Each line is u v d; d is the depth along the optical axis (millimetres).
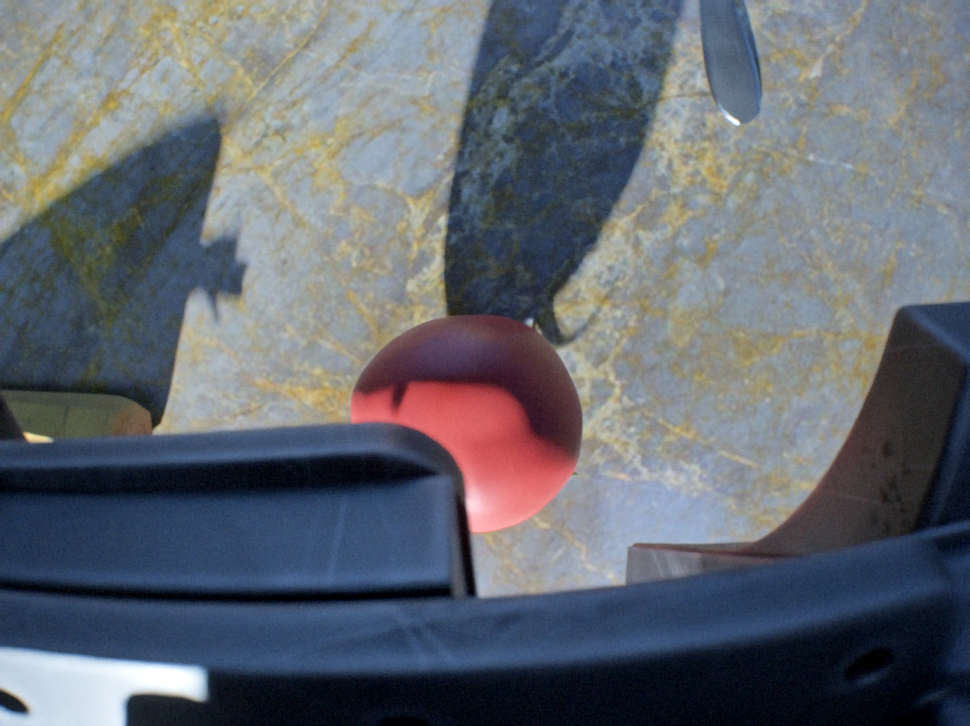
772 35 234
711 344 228
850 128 231
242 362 234
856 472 56
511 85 235
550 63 235
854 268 228
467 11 238
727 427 227
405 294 233
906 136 230
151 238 237
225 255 236
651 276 230
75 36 244
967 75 230
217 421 233
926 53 231
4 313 238
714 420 227
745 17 234
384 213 234
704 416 227
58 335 237
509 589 226
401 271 233
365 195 235
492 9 237
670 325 229
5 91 244
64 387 236
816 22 233
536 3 237
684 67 234
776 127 232
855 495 57
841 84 232
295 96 238
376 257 234
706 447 227
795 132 231
